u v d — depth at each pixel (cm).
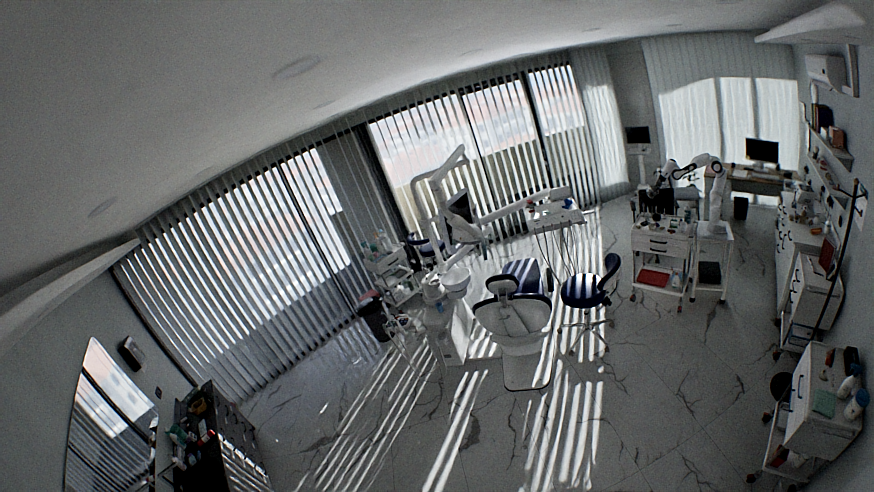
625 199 509.7
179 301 298.8
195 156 143.0
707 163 208.4
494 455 222.2
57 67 5.7
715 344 216.7
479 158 453.4
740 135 313.8
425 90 416.5
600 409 222.2
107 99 33.2
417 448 249.2
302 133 366.3
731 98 296.6
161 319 284.3
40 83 5.2
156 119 60.5
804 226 161.8
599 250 410.6
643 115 432.9
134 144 64.2
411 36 113.7
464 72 399.2
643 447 178.4
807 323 134.5
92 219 96.1
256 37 53.3
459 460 227.6
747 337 202.1
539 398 255.2
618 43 389.9
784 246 199.0
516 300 226.3
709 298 261.4
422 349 364.0
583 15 146.0
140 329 259.8
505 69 418.0
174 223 284.2
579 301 254.4
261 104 119.8
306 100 166.6
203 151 144.2
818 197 173.0
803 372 95.7
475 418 259.9
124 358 191.9
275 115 164.5
